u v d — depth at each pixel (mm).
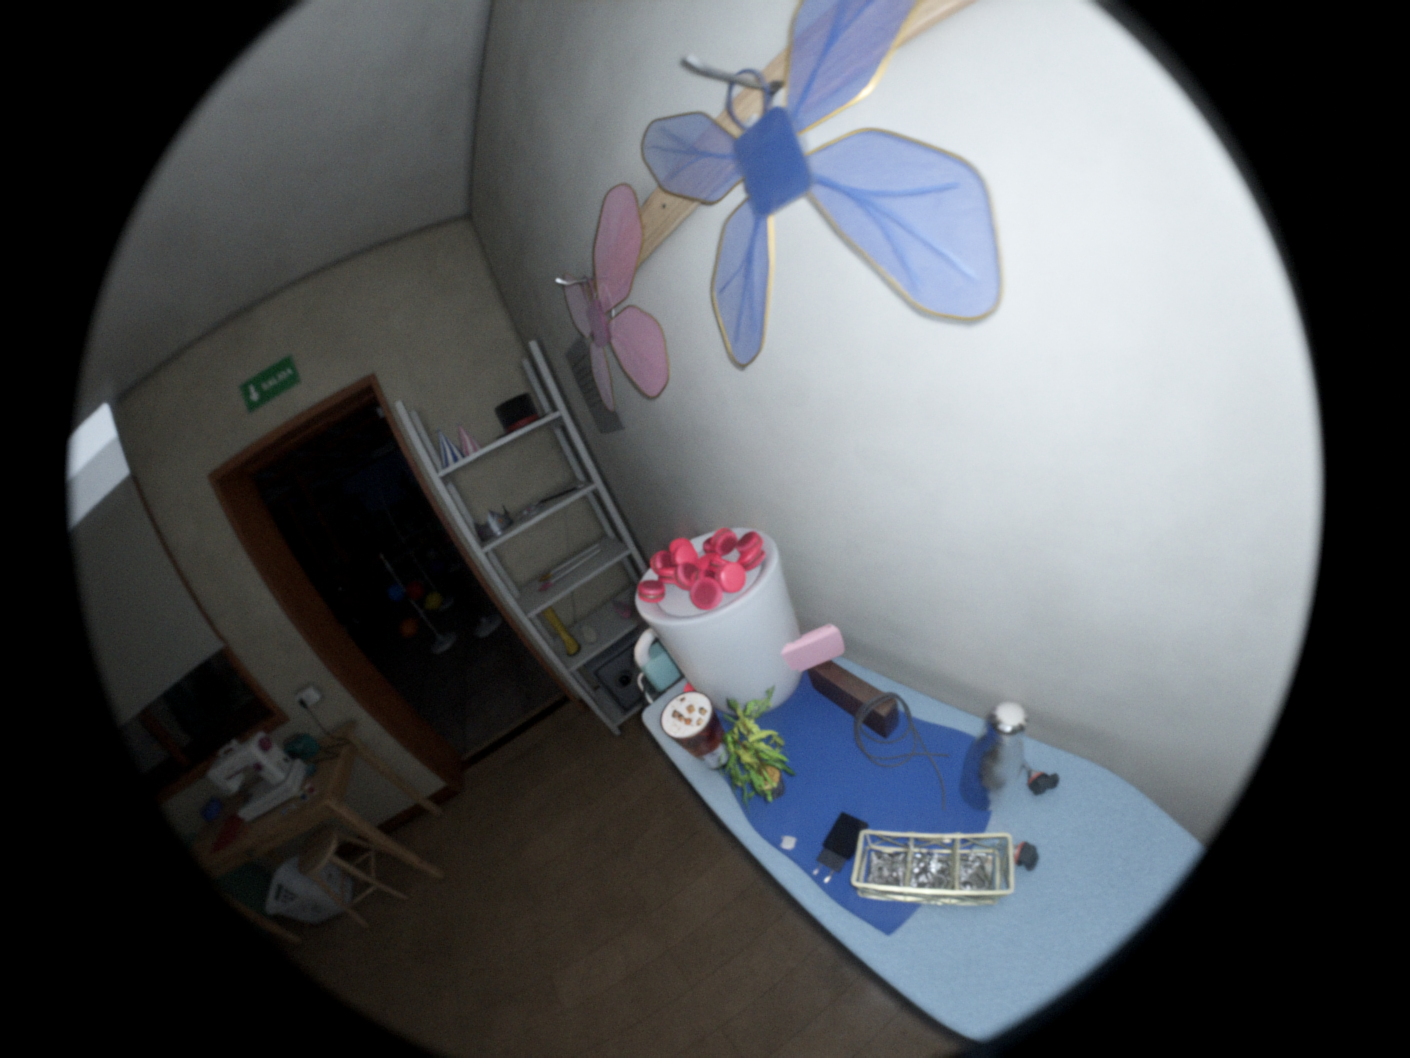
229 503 901
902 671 589
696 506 945
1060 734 333
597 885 915
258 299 870
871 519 495
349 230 950
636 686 1688
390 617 4880
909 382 353
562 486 1762
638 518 1430
